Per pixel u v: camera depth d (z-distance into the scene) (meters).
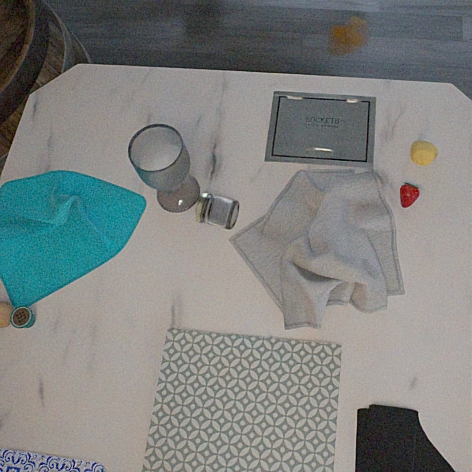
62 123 1.145
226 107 1.148
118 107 1.157
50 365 0.940
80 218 1.051
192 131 1.126
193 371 0.922
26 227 1.042
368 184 1.037
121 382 0.925
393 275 0.985
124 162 1.102
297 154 1.095
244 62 2.324
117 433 0.891
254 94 1.159
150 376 0.928
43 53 1.269
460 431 0.876
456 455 0.861
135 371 0.932
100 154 1.111
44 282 1.001
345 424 0.887
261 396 0.903
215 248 1.020
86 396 0.917
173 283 0.995
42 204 1.063
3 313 0.936
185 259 1.013
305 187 1.040
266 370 0.920
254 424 0.885
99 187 1.079
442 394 0.901
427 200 1.046
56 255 1.022
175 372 0.923
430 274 0.986
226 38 2.381
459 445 0.867
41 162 1.108
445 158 1.082
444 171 1.070
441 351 0.930
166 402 0.903
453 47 2.322
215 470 0.858
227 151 1.104
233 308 0.972
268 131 1.119
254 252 1.011
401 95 1.146
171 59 2.344
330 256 0.941
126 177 1.087
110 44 2.390
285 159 1.091
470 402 0.894
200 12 2.448
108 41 2.397
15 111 1.221
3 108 1.192
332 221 0.983
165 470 0.859
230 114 1.140
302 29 2.388
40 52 1.260
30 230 1.036
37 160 1.110
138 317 0.971
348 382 0.914
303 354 0.929
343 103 1.141
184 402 0.902
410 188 1.022
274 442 0.872
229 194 1.065
